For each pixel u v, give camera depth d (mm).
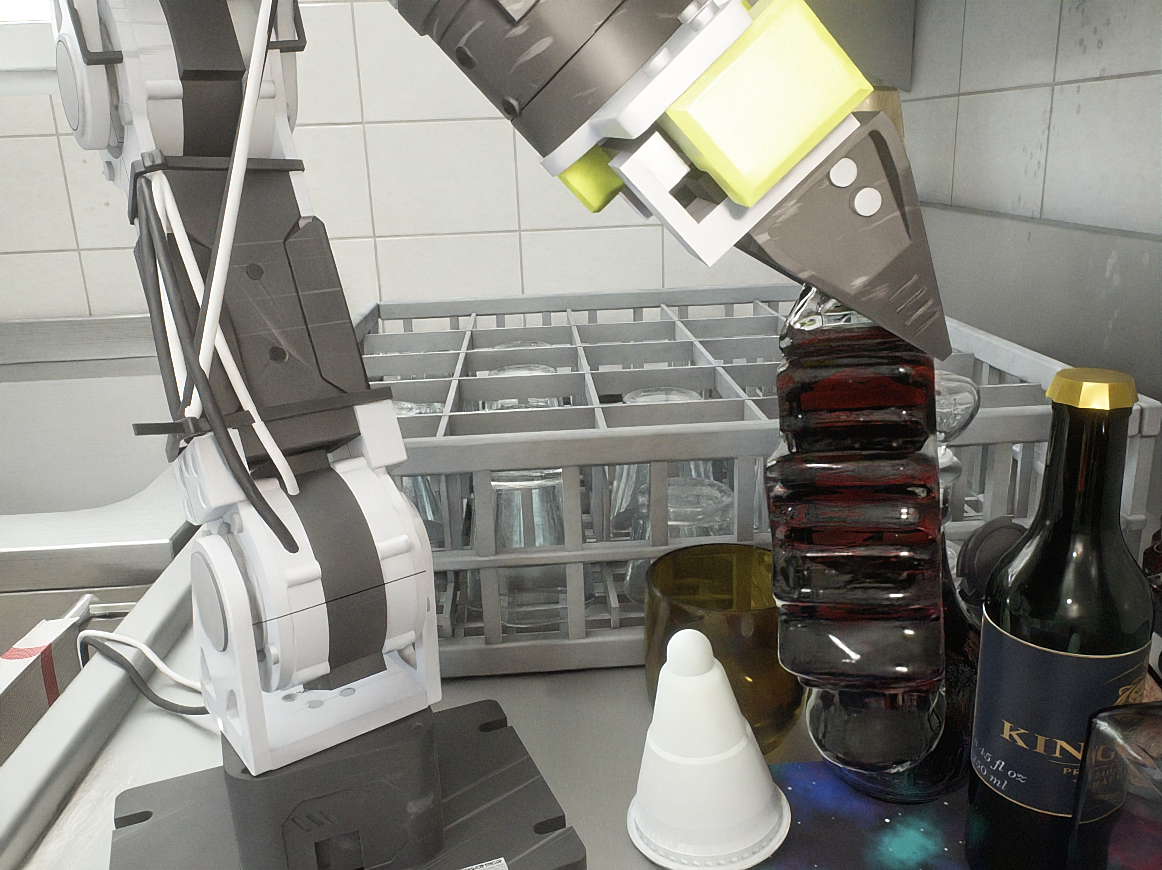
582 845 391
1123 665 322
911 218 197
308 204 368
